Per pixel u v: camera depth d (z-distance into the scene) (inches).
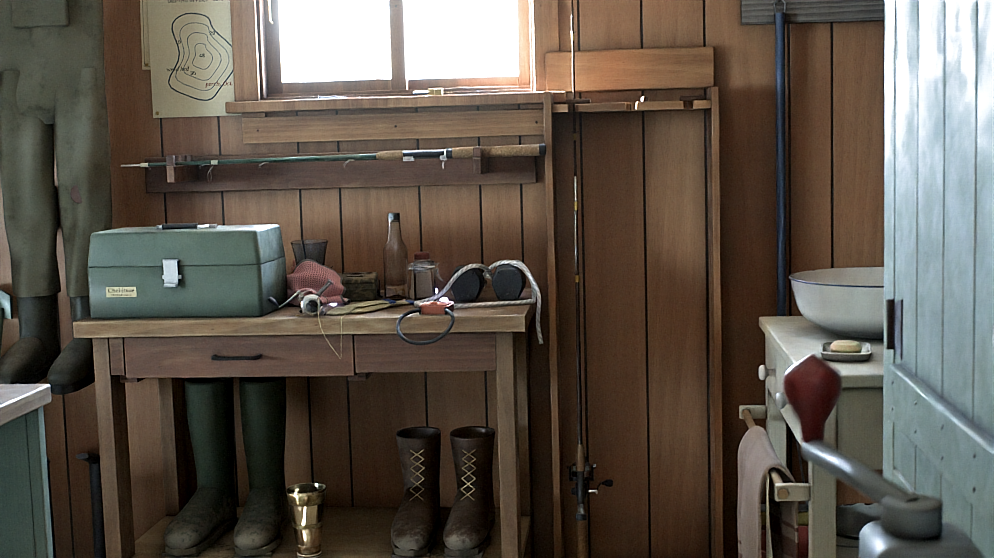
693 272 128.72
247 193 131.98
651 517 131.77
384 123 128.90
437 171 129.01
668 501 131.43
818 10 124.15
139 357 114.61
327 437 133.97
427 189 130.25
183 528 118.92
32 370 122.95
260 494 123.82
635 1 126.40
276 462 125.05
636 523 131.98
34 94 124.46
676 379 130.02
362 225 131.25
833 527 84.68
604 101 127.71
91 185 125.03
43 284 126.20
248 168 130.73
